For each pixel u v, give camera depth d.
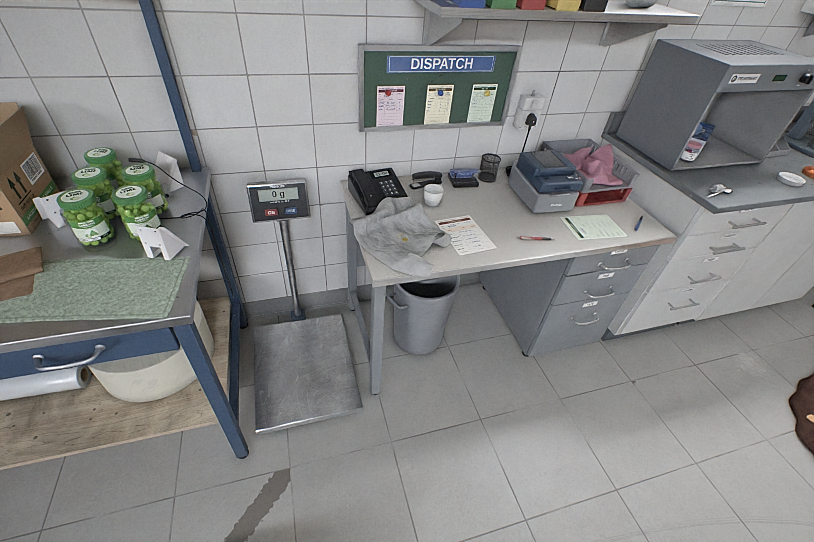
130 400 1.452
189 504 1.414
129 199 1.057
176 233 1.185
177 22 1.181
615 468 1.617
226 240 1.713
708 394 1.911
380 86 1.451
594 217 1.600
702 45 1.538
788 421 1.834
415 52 1.408
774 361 2.092
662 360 2.043
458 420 1.722
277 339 1.871
